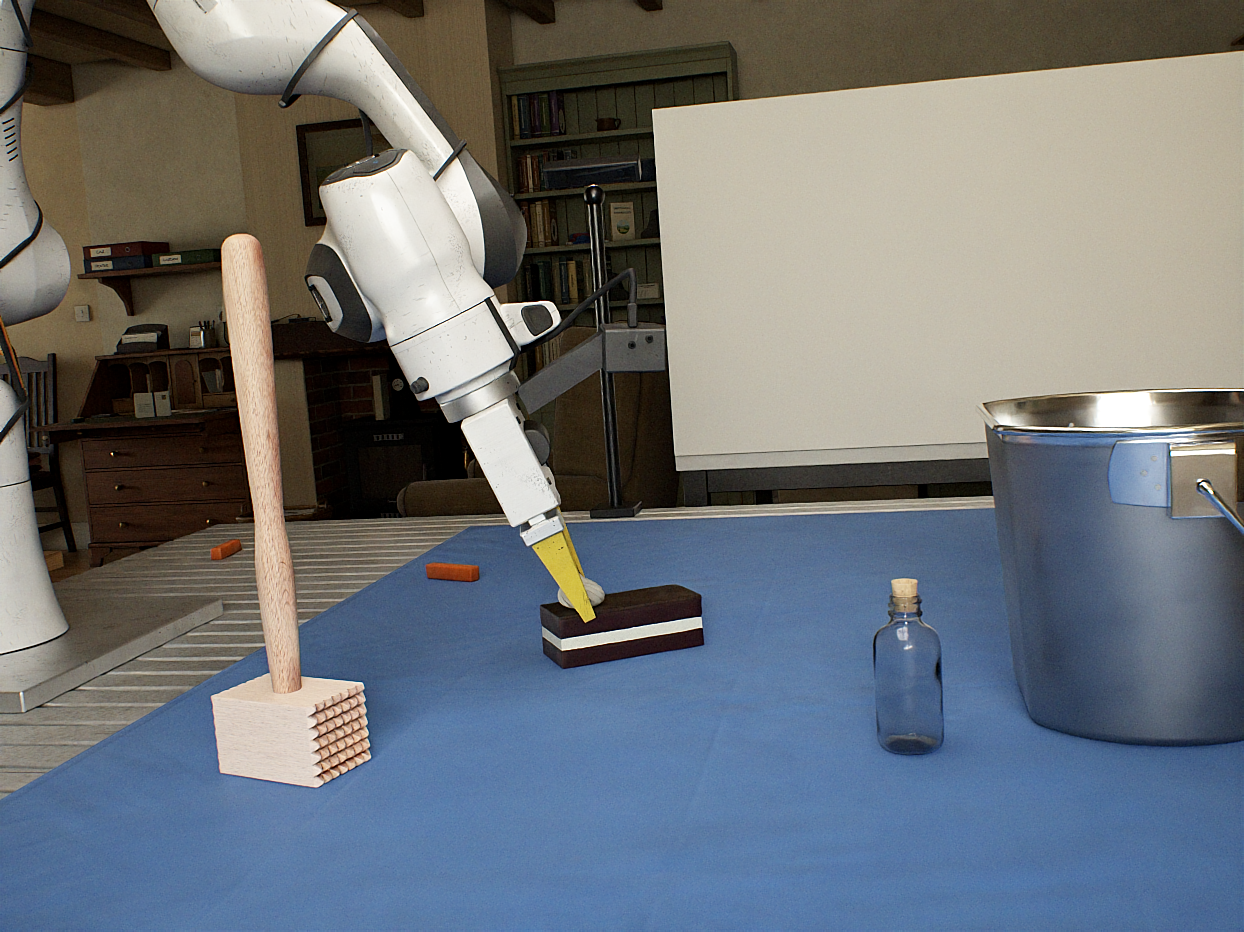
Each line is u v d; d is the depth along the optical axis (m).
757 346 2.240
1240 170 2.046
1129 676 0.723
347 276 0.954
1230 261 2.067
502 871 0.632
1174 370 2.106
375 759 0.808
